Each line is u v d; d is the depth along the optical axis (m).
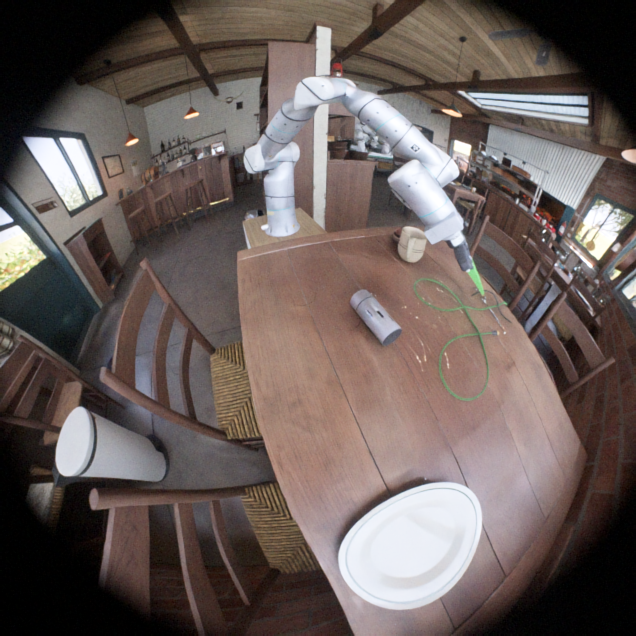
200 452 0.807
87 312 1.211
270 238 0.851
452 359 0.411
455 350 0.426
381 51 1.005
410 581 0.092
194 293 1.592
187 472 0.697
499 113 1.604
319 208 1.584
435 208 0.375
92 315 1.311
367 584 0.096
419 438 0.307
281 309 0.492
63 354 0.658
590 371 0.246
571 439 0.185
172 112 1.707
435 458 0.276
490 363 0.399
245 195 3.340
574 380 0.315
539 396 0.310
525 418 0.283
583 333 0.293
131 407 0.853
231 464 0.801
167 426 0.857
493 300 0.546
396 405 0.352
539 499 0.127
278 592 0.199
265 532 0.319
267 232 0.873
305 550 0.283
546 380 0.336
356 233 0.739
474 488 0.210
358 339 0.445
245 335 0.442
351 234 0.732
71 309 0.900
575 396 0.427
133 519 0.074
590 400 0.287
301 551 0.280
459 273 0.621
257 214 1.808
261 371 0.390
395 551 0.146
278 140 0.468
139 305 0.350
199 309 1.475
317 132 1.054
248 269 0.590
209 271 1.786
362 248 0.671
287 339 0.440
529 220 2.075
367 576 0.109
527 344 0.429
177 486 0.608
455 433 0.303
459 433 0.301
